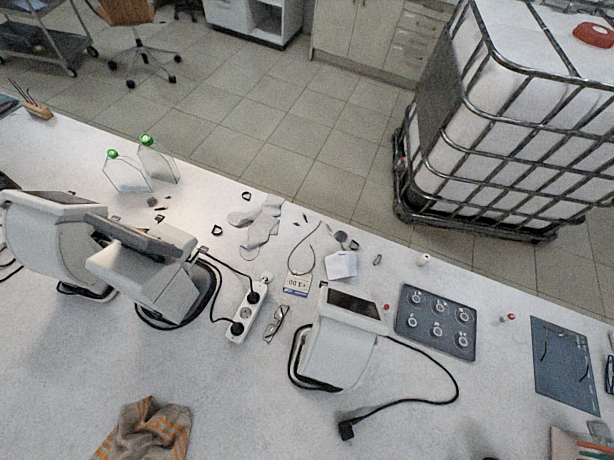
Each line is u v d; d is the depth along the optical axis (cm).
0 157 112.7
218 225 107.6
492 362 92.3
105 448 70.5
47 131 122.5
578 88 117.4
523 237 218.7
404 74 292.4
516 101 127.5
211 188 116.4
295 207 116.1
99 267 61.3
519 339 97.4
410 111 228.2
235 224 108.1
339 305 61.1
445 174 168.0
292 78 296.5
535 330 99.5
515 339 97.2
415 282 104.3
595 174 151.2
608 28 142.5
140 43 253.8
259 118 257.1
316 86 293.7
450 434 80.4
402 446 77.7
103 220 56.8
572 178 159.4
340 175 231.3
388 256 108.9
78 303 87.5
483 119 137.7
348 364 60.6
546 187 164.7
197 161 222.1
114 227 56.3
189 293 84.0
